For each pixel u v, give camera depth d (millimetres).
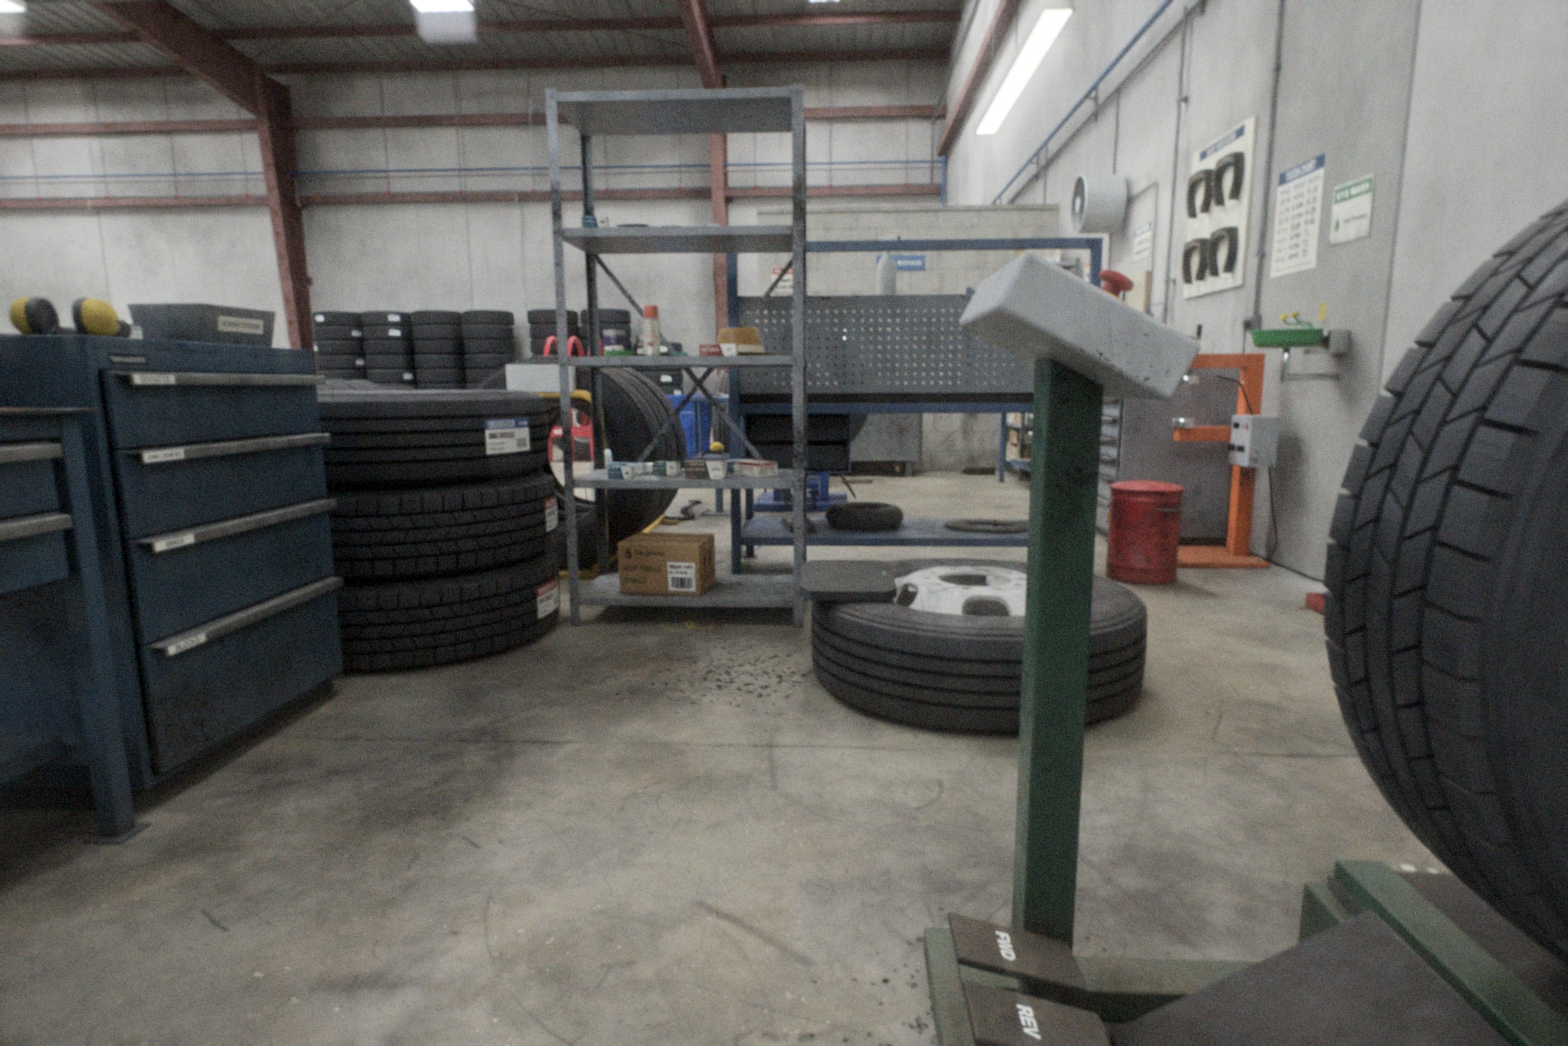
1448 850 967
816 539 3943
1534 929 899
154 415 1865
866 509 4118
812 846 1731
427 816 1858
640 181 18256
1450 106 3156
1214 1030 1131
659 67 17864
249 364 2194
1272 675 2729
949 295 3777
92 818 1855
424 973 1362
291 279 18548
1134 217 6491
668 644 3081
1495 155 2939
